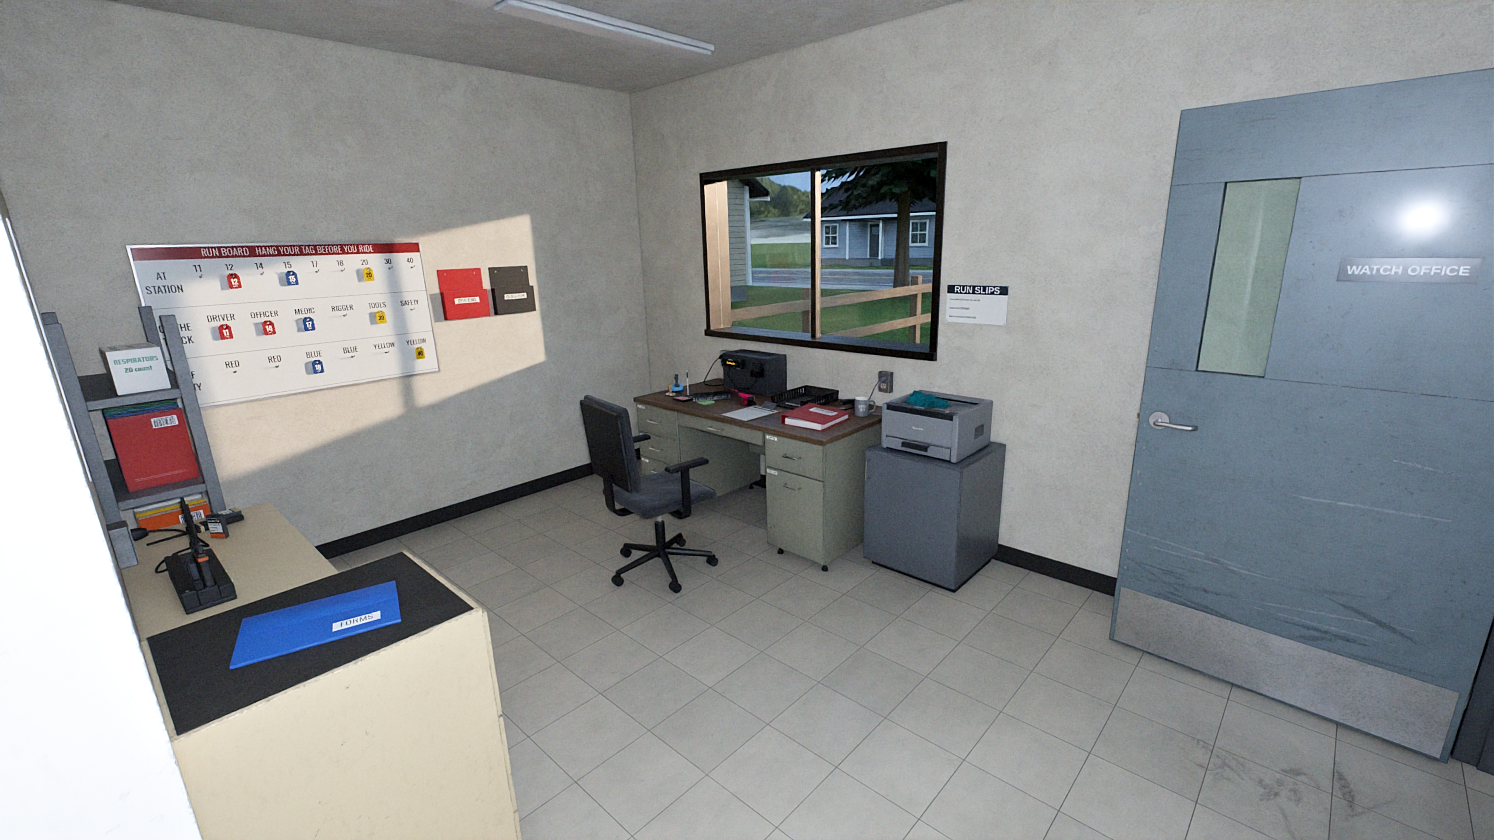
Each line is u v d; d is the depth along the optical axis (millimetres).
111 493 2226
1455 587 1993
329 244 3455
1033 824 1928
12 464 518
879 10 3104
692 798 2049
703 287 4586
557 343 4565
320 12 2938
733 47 3634
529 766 2192
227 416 3267
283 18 3001
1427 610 2048
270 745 1204
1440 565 2006
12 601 530
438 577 1620
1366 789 2017
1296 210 2069
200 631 1409
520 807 2033
